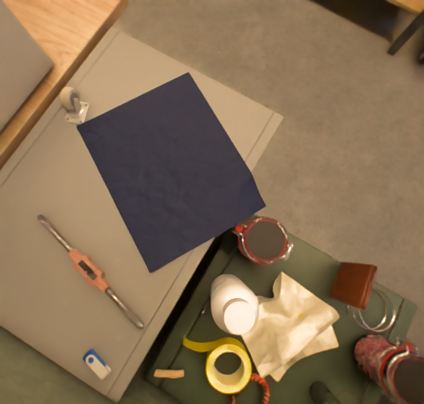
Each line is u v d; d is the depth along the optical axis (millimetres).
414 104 1302
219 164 479
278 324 494
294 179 1223
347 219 1192
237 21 1379
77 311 431
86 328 426
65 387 385
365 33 1375
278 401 499
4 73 421
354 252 1165
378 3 1411
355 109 1293
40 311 430
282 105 1292
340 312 530
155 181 472
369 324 526
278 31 1371
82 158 479
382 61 1345
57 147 482
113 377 413
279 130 1268
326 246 1169
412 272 1152
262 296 516
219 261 546
